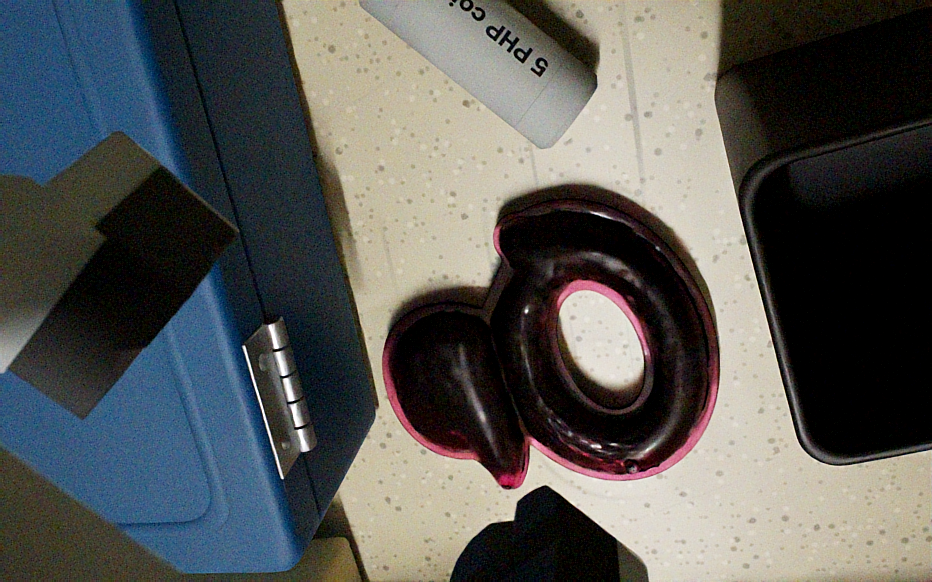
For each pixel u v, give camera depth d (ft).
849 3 0.803
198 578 1.123
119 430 0.812
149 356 0.774
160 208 0.269
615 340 0.974
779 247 0.887
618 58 0.861
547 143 0.830
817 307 0.837
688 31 0.840
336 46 0.911
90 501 0.853
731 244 0.909
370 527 1.140
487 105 0.835
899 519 0.989
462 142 0.923
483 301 0.988
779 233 0.882
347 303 0.997
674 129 0.876
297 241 0.887
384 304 1.014
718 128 0.868
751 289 0.923
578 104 0.807
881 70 0.649
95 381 0.267
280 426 0.811
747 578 1.058
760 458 0.994
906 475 0.968
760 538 1.033
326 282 0.947
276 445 0.800
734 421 0.983
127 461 0.824
